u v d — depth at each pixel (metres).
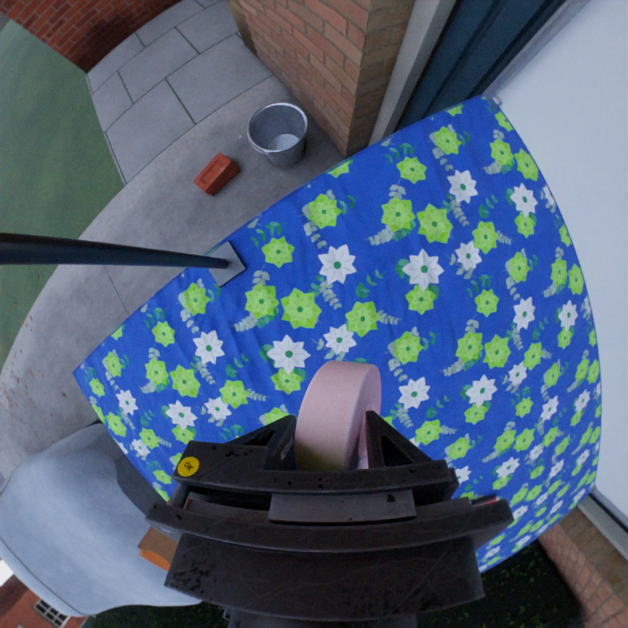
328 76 0.756
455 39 0.397
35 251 0.096
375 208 0.403
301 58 0.802
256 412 0.457
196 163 1.303
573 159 0.267
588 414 0.404
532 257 0.387
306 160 1.262
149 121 1.291
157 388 0.469
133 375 0.472
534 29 0.197
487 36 0.311
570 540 0.483
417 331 0.419
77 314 1.475
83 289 1.448
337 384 0.109
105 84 1.273
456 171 0.384
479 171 0.379
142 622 1.245
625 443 0.285
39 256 0.100
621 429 0.308
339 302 0.424
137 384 0.473
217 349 0.449
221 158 1.166
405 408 0.436
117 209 1.368
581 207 0.306
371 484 0.059
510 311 0.402
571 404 0.407
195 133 1.283
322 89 0.879
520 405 0.418
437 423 0.435
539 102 0.259
